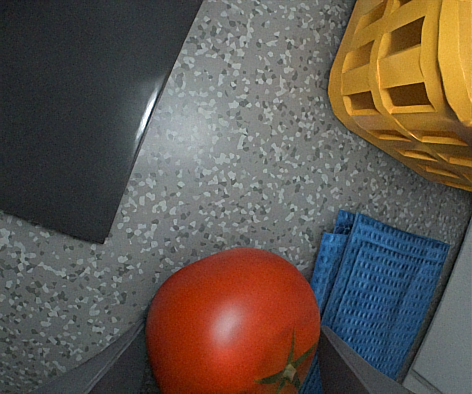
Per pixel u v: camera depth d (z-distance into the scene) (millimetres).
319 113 125
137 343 84
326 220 135
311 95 123
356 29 108
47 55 83
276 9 112
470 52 51
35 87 83
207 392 65
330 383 80
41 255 100
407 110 83
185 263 118
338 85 111
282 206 127
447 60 54
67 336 108
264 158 121
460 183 121
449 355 153
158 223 112
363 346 147
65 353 109
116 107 92
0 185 85
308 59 119
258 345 69
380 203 144
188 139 110
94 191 94
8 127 83
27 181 87
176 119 108
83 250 105
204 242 119
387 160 141
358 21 108
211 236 119
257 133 118
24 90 82
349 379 69
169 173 110
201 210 116
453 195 162
